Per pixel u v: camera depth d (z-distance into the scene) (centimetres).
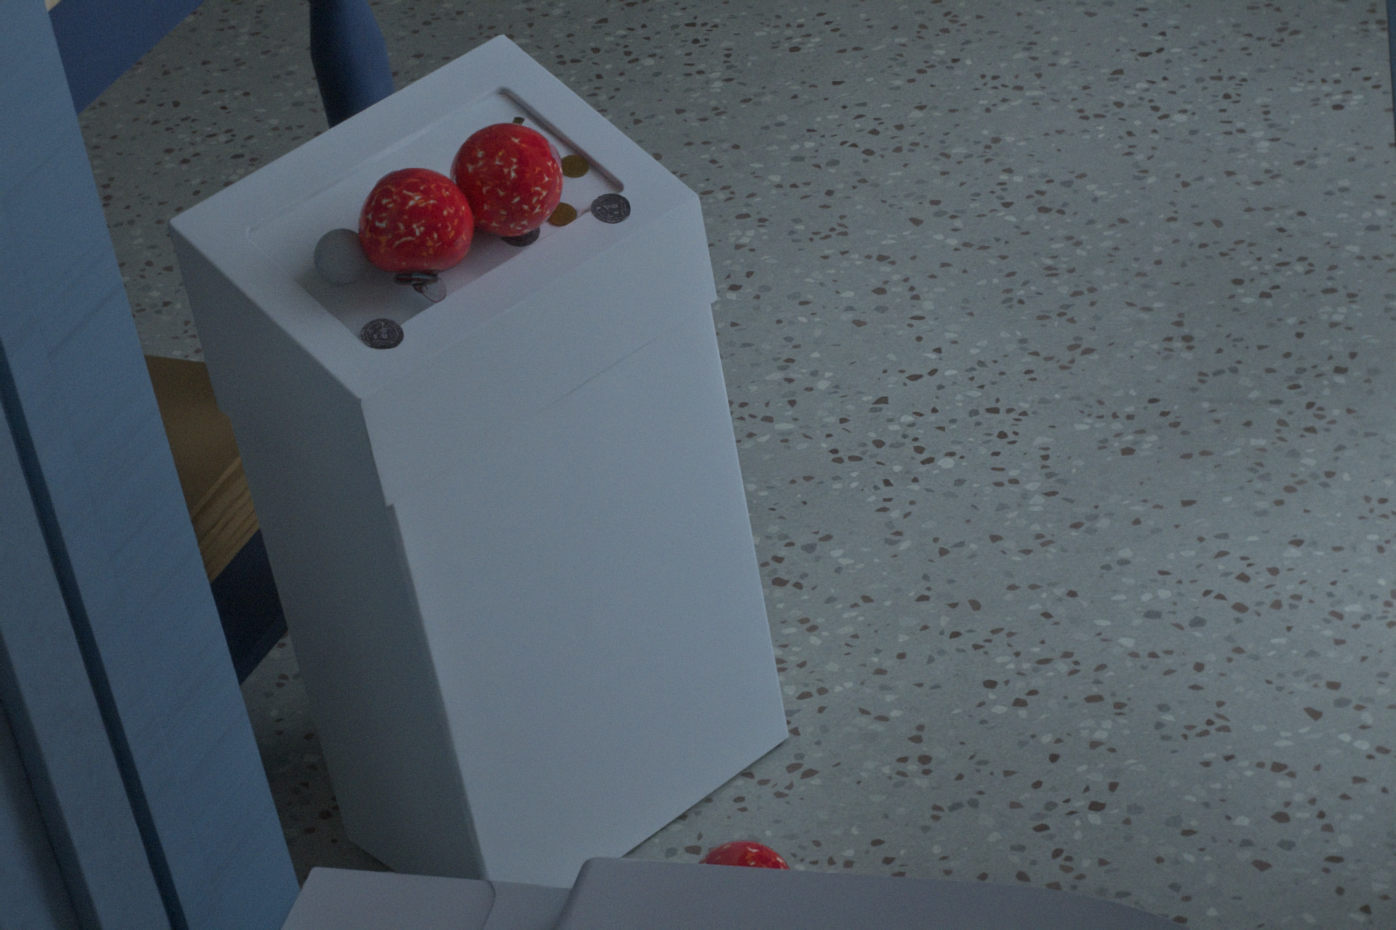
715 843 270.7
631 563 259.8
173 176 371.6
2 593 200.6
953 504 301.6
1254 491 296.3
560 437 250.5
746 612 270.3
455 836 260.7
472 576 249.3
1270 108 347.3
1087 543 294.1
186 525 225.2
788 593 295.1
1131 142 346.0
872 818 270.1
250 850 237.1
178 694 227.0
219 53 393.5
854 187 347.2
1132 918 193.0
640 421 255.4
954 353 320.5
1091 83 356.8
